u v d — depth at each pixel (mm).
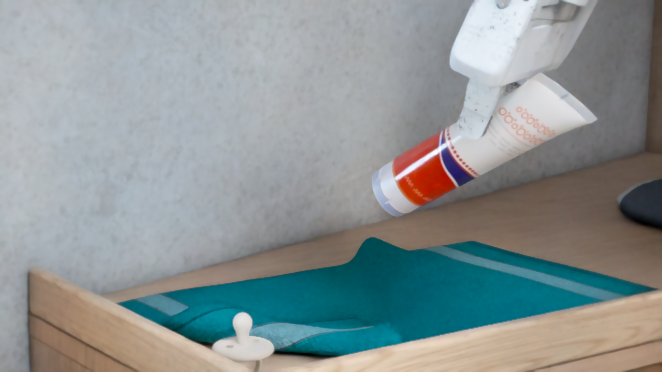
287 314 1255
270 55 1457
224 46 1405
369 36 1572
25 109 1234
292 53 1481
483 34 922
